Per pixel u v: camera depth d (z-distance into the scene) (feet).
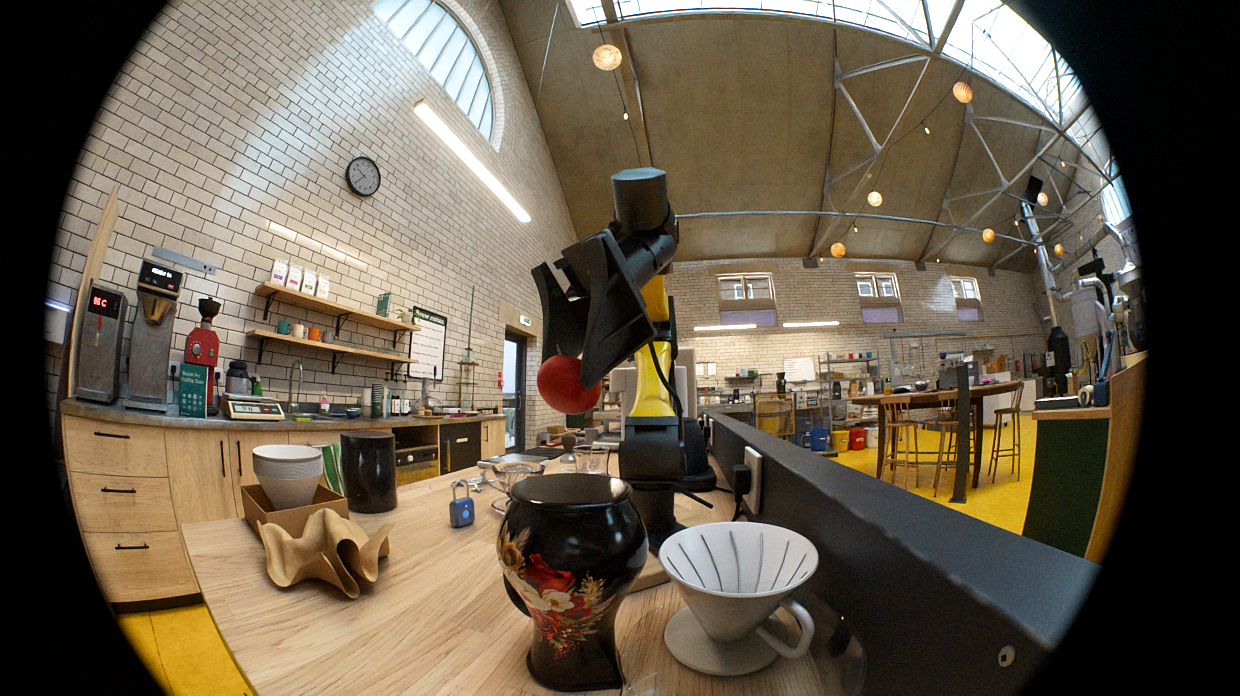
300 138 4.528
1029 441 4.942
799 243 23.352
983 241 15.547
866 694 0.178
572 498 0.530
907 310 20.711
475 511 1.578
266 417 3.237
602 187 22.688
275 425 3.365
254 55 2.215
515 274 16.064
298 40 3.136
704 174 20.531
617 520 0.514
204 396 2.235
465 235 11.888
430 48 8.675
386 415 6.349
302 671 0.245
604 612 0.475
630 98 11.004
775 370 23.840
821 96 13.578
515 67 14.826
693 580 0.692
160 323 1.766
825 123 14.985
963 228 13.346
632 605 0.786
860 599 0.332
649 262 1.036
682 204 22.864
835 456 13.394
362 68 5.567
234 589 0.342
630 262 0.980
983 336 16.962
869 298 22.271
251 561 0.512
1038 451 1.379
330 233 6.054
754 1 10.647
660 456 1.162
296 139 4.427
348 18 4.188
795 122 15.691
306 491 0.919
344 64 4.909
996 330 16.374
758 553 0.708
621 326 0.862
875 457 11.494
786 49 11.858
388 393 6.603
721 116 16.805
